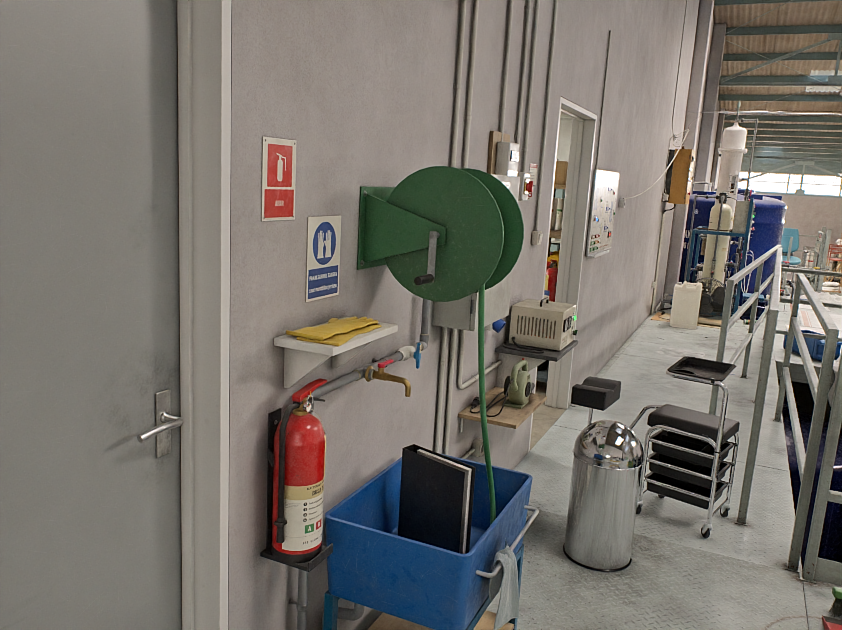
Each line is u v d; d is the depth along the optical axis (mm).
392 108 2138
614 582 2899
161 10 1429
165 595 1667
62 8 1232
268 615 1884
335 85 1842
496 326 3125
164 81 1460
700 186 12703
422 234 1995
